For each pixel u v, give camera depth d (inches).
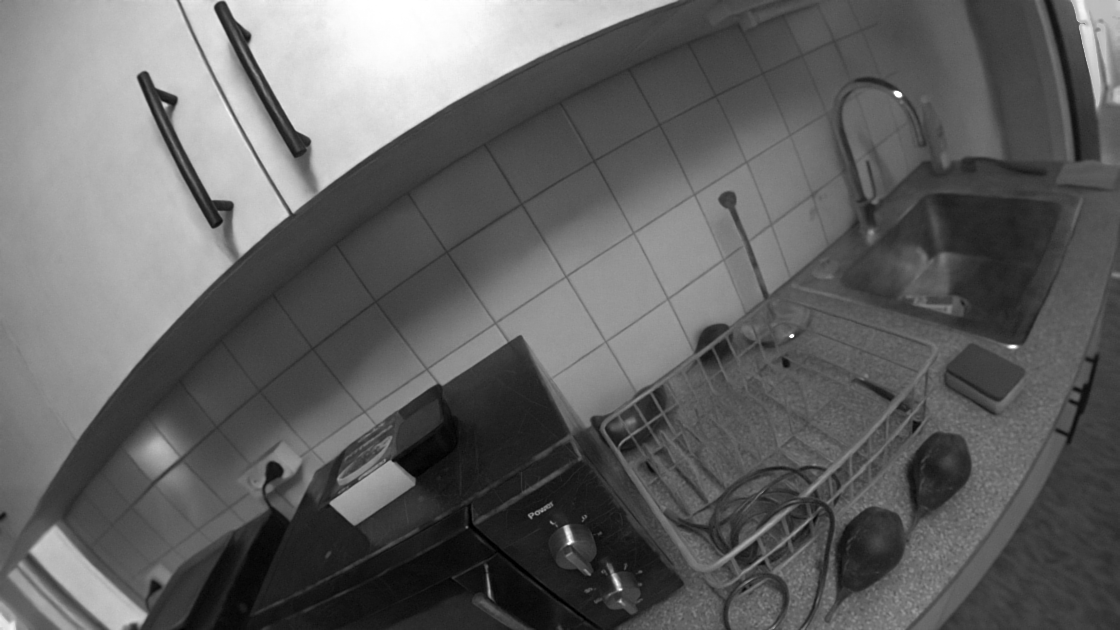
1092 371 14.38
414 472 15.83
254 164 10.77
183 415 22.56
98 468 19.63
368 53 10.91
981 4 31.73
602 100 25.43
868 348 21.14
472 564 12.20
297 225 13.14
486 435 16.25
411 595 11.97
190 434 22.99
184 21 8.45
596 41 13.77
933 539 10.60
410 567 11.65
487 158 24.61
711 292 31.03
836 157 31.42
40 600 19.28
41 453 9.37
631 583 13.40
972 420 13.03
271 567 14.87
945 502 11.36
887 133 32.62
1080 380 18.33
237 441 24.23
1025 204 20.10
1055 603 15.33
